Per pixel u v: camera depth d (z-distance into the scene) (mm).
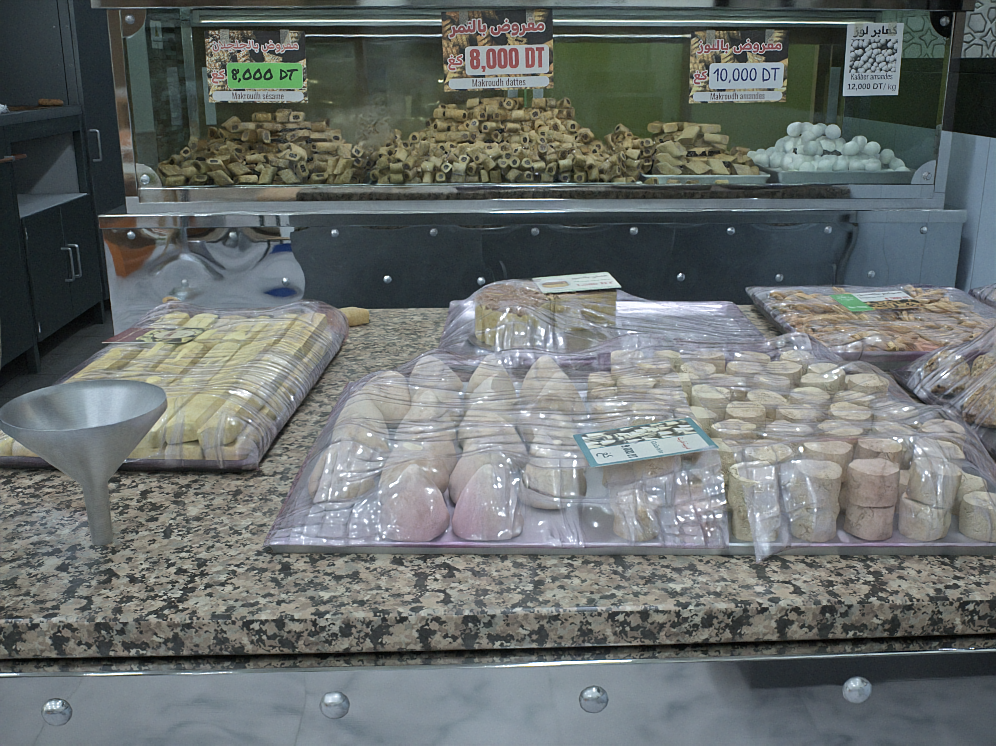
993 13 3094
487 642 693
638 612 692
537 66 2145
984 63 2237
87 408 801
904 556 762
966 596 704
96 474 748
